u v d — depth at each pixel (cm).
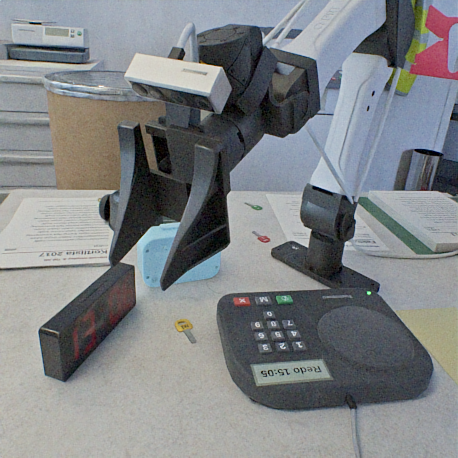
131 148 37.1
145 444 41.5
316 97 49.0
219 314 56.2
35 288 63.6
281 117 44.3
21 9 220.0
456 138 419.4
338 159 63.6
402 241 88.5
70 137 146.6
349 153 62.9
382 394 47.5
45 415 43.6
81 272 68.6
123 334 55.8
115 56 237.3
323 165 65.3
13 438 41.0
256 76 40.7
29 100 184.1
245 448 42.0
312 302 59.7
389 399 48.2
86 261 70.5
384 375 47.7
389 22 56.0
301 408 46.1
